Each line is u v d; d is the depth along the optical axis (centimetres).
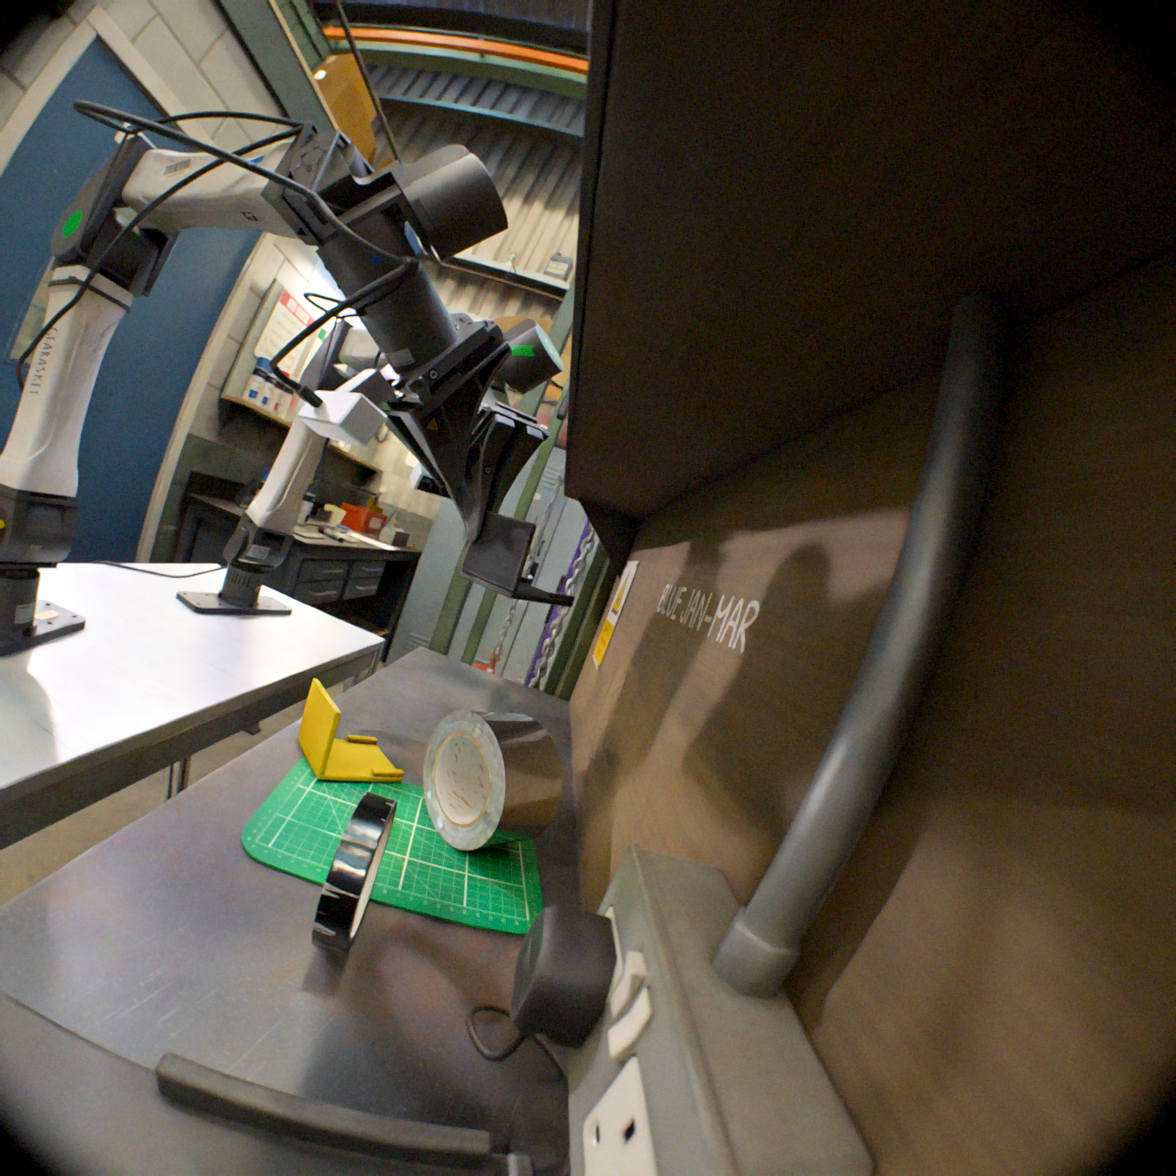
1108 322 8.5
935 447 12.4
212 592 70.2
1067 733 7.8
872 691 12.3
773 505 31.0
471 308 369.1
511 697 90.2
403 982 23.4
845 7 5.7
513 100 354.0
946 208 9.6
